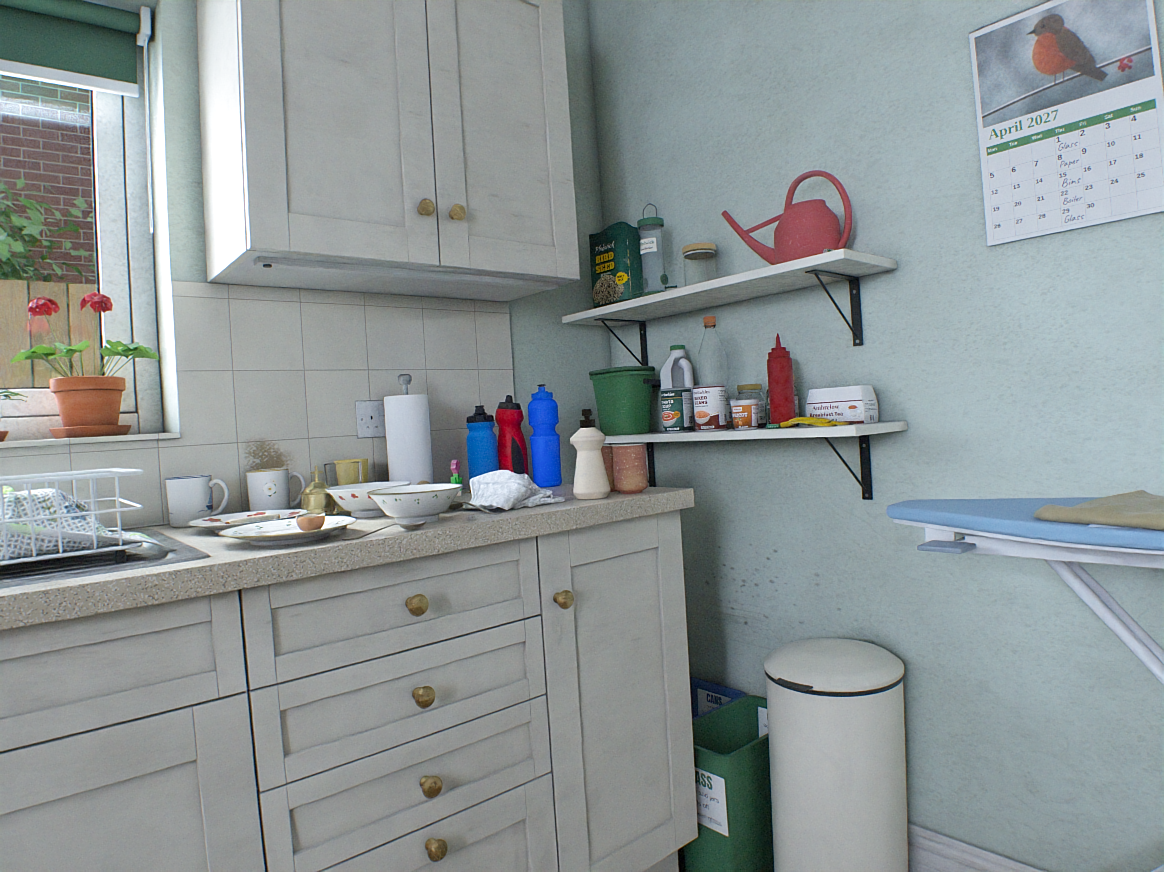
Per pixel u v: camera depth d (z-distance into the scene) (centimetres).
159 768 88.1
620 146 211.1
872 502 157.2
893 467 153.0
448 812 114.1
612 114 212.9
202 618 92.2
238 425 149.7
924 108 143.1
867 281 155.2
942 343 143.6
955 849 144.4
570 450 208.1
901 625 153.3
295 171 129.4
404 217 143.3
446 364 182.1
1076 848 128.0
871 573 158.2
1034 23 125.6
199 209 146.5
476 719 118.2
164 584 86.2
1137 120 114.8
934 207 143.0
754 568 182.7
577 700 131.9
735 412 160.5
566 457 207.1
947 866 145.4
